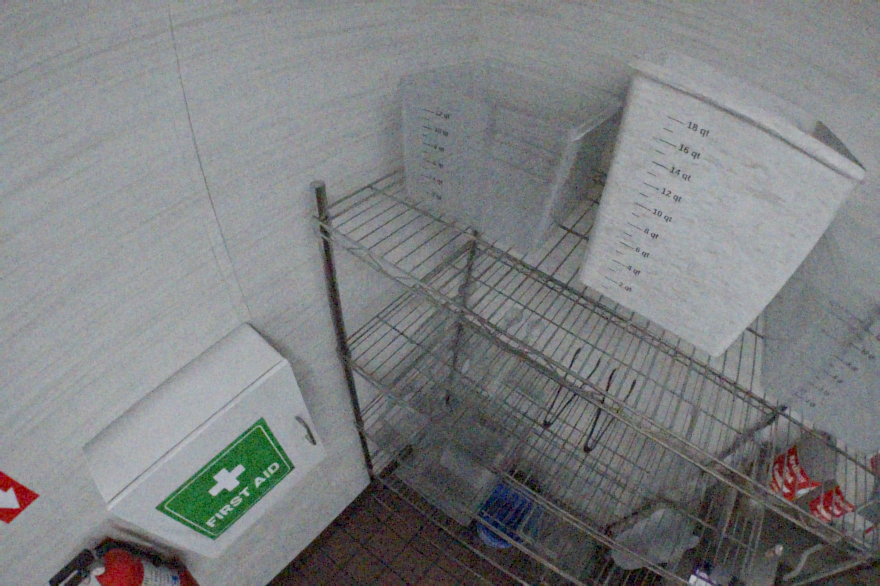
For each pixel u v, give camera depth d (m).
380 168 0.801
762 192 0.317
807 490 0.651
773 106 0.427
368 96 0.668
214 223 0.542
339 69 0.583
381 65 0.649
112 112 0.335
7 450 0.333
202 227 0.527
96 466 0.444
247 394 0.585
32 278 0.324
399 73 0.696
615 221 0.459
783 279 0.347
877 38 0.306
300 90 0.547
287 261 0.714
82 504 0.483
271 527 1.161
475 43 0.824
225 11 0.380
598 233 0.486
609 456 1.352
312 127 0.606
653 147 0.375
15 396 0.337
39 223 0.311
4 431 0.326
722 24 0.497
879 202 0.439
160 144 0.410
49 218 0.320
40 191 0.298
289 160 0.604
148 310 0.503
